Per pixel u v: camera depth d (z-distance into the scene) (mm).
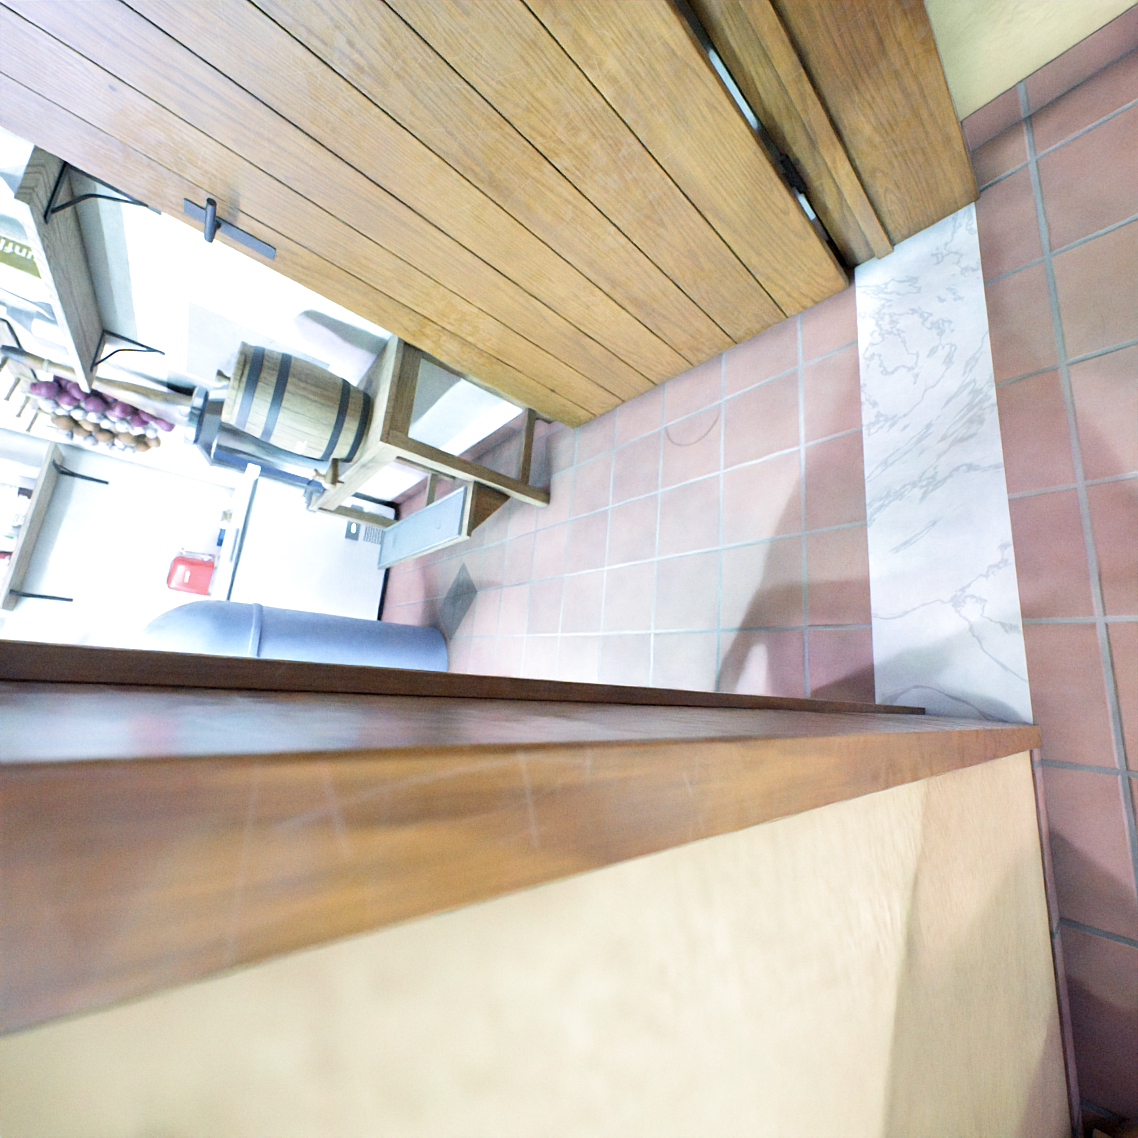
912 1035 241
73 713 88
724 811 139
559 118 740
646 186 830
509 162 812
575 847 101
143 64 720
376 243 999
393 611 2782
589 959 110
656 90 694
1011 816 486
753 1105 146
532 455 1893
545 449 1826
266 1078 69
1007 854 452
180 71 724
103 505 2623
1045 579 689
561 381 1414
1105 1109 561
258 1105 68
